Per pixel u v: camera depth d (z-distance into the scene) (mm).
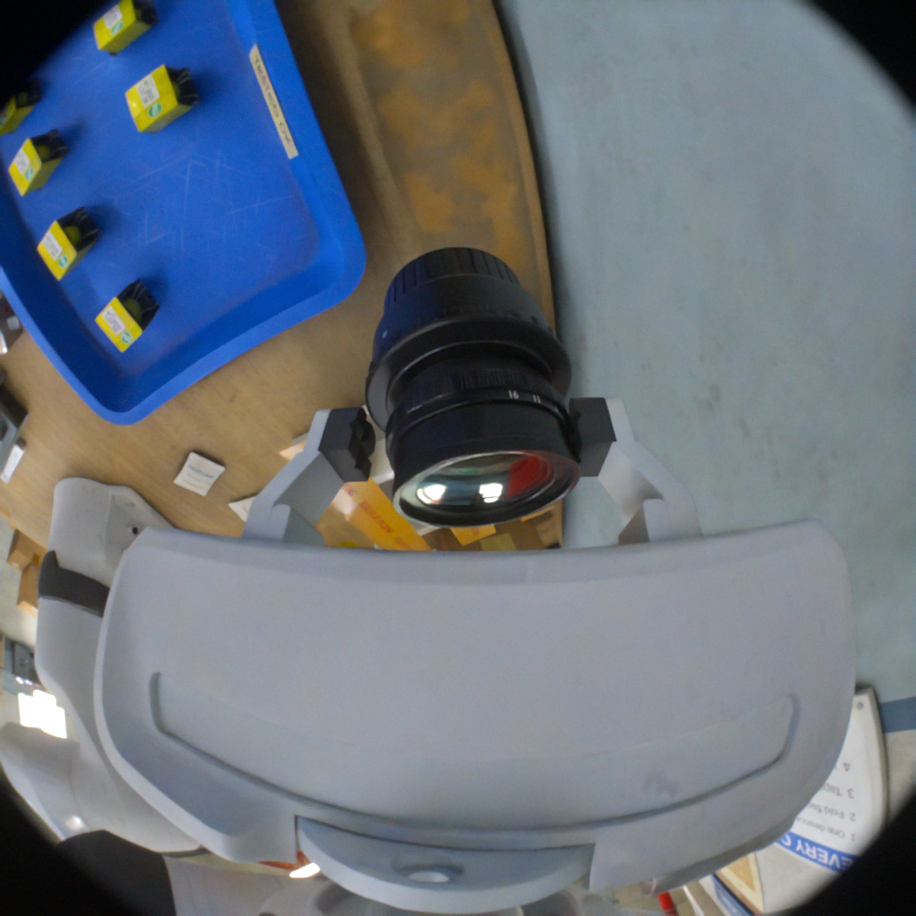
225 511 347
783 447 123
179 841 82
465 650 53
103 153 74
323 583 62
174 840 79
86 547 203
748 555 54
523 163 188
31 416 155
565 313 320
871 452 69
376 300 240
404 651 54
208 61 69
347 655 54
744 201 85
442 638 55
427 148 167
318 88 116
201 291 181
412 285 101
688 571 55
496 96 146
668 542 60
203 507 330
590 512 517
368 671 52
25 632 1703
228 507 344
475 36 108
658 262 162
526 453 78
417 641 55
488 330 83
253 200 154
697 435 196
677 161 105
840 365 76
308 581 62
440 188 190
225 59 74
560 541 738
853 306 60
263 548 68
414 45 108
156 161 103
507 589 58
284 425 294
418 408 79
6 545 877
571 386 393
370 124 145
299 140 120
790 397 109
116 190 99
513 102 151
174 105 69
